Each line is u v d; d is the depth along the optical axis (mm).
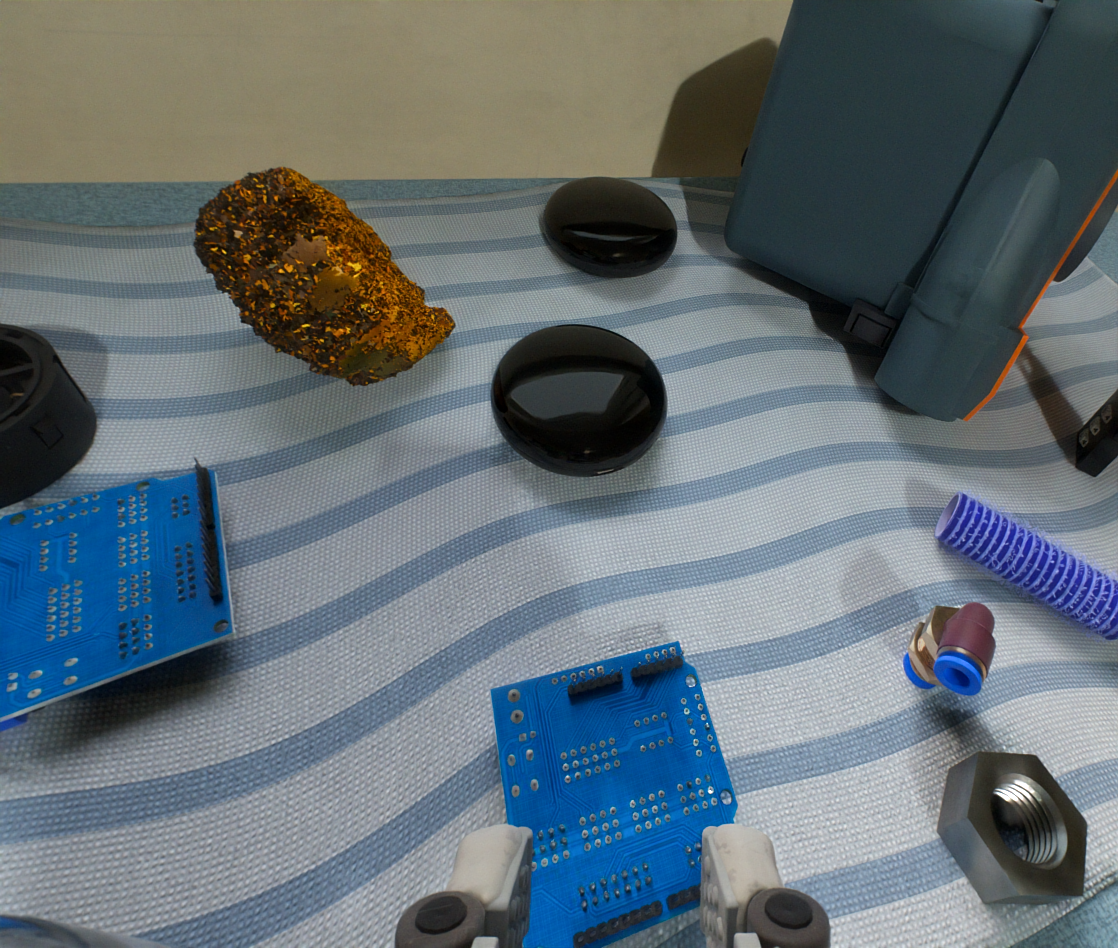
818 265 274
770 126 257
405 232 289
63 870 135
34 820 139
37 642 150
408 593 186
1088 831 179
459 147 378
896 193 249
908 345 251
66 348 217
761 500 231
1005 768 168
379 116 351
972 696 198
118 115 312
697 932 148
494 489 213
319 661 170
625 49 369
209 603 163
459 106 361
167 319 233
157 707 157
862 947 152
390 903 142
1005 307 233
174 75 308
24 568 161
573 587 197
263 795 150
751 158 266
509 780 150
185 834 143
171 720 156
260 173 207
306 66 323
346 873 144
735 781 170
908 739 186
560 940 134
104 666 150
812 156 256
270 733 158
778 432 254
